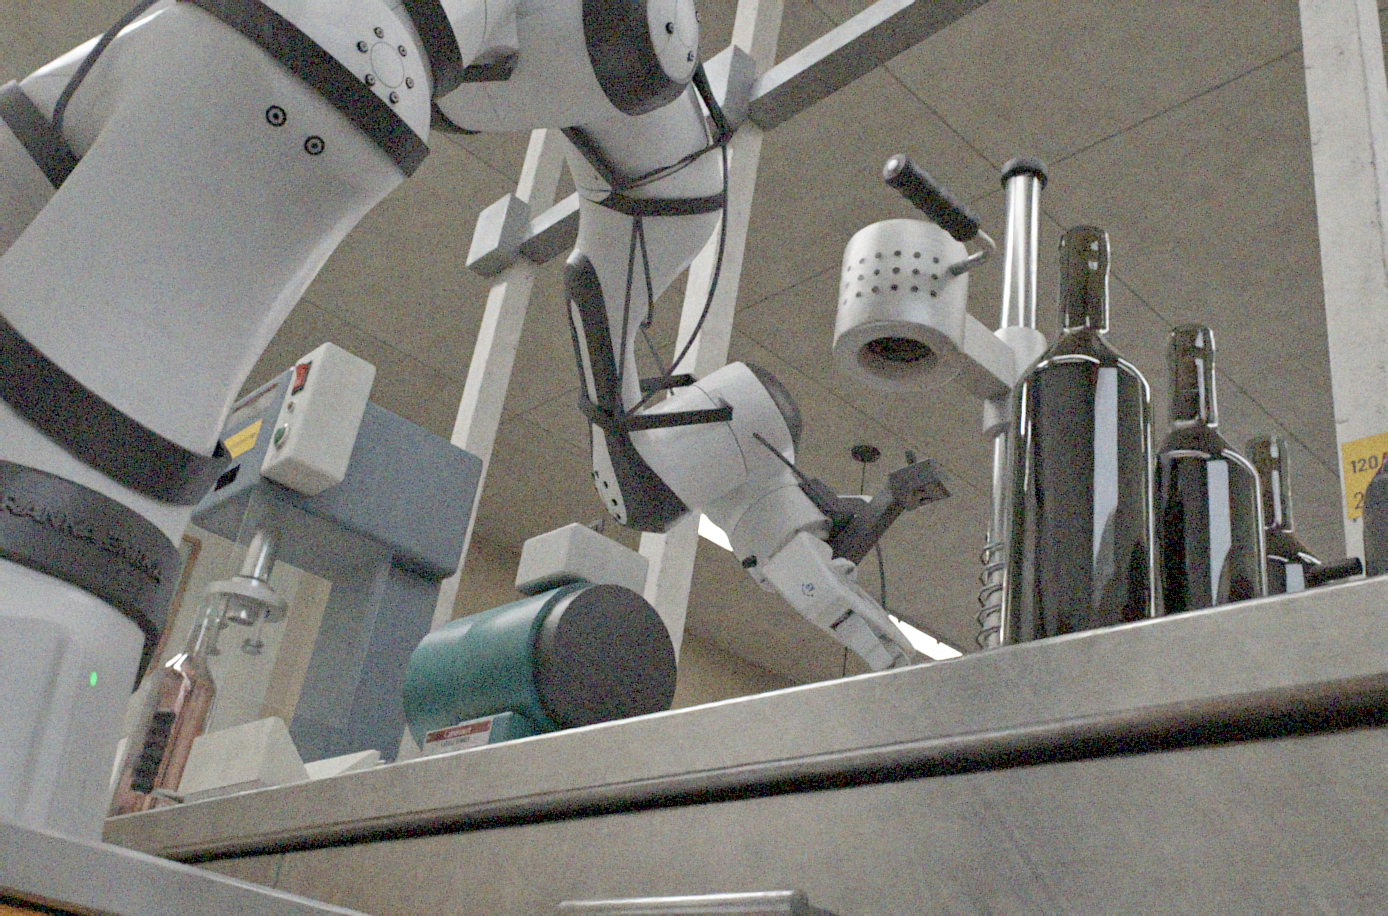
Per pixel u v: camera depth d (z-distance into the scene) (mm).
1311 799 451
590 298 1024
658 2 825
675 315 4722
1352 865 433
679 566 1903
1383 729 444
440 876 811
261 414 1875
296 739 1874
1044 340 1101
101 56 576
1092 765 517
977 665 553
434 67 705
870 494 5730
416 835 871
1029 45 3417
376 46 552
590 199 1004
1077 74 3481
